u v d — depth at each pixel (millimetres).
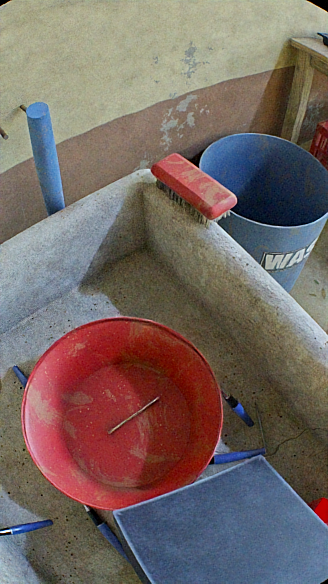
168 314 631
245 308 505
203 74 872
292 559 281
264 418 539
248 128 1173
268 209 1346
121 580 413
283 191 1235
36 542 441
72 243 567
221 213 494
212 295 575
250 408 548
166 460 509
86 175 915
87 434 529
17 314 606
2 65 546
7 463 506
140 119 879
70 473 462
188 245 551
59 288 630
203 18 708
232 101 1021
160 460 509
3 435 528
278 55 953
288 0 732
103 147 879
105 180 971
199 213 538
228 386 567
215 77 904
